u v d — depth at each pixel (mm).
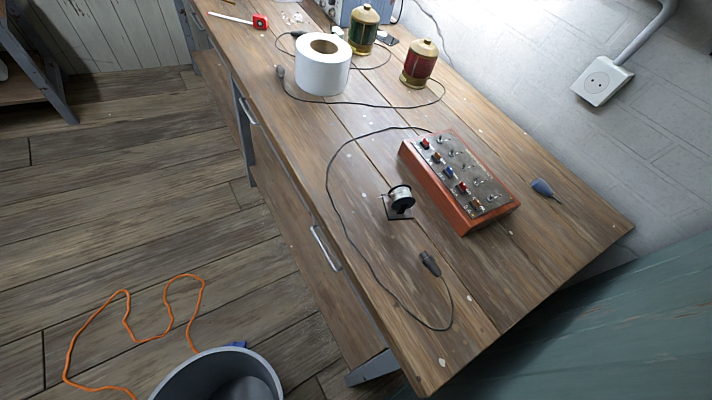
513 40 880
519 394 468
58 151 1573
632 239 798
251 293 1337
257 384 1139
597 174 813
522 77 893
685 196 687
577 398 364
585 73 733
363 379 941
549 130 879
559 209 759
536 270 636
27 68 1416
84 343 1129
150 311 1224
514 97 934
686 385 282
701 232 687
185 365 780
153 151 1683
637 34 664
